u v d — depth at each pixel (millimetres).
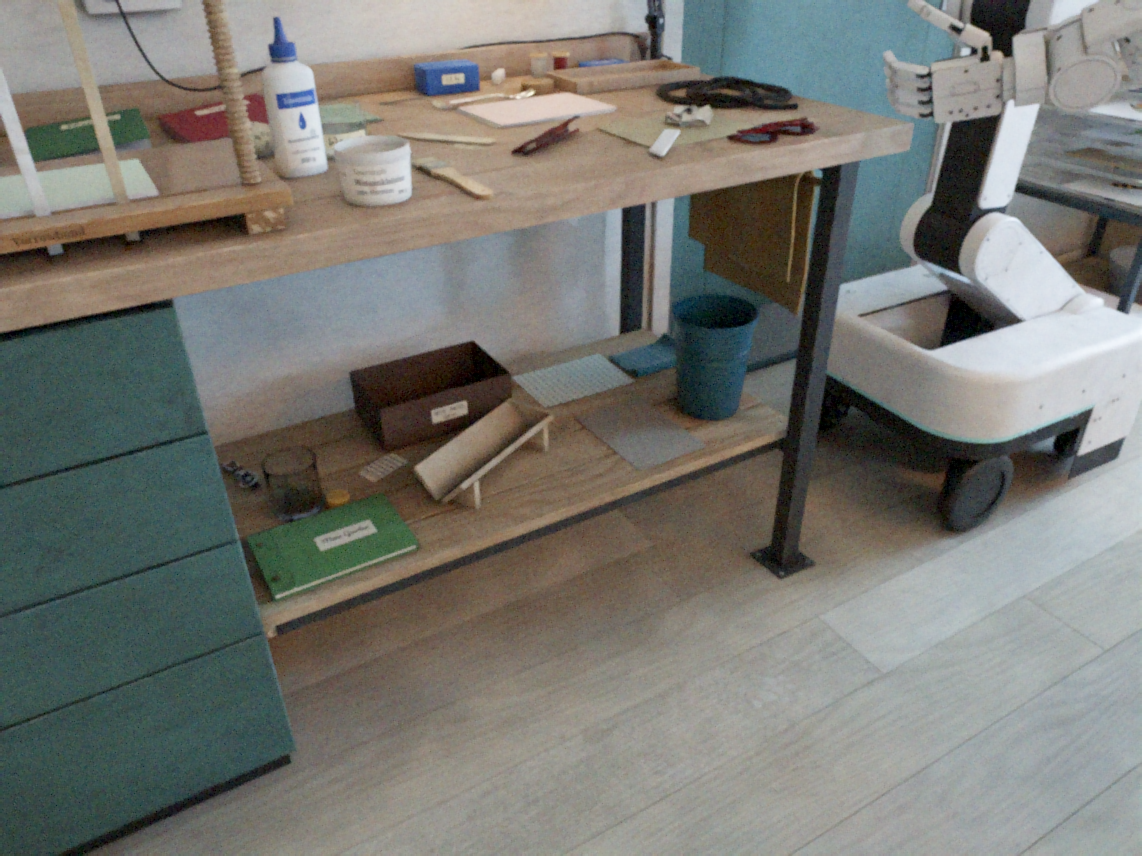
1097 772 1323
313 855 1226
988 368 1639
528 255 1887
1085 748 1360
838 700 1451
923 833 1242
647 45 1656
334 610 1270
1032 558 1747
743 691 1467
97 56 1331
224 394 1678
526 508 1416
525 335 1979
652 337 1955
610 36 1714
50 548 937
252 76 1420
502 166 1107
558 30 1690
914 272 2055
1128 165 2252
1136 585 1675
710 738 1387
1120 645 1544
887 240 2482
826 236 1379
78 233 810
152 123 1350
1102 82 1050
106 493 941
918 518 1864
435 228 964
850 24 2058
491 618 1624
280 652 1558
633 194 1080
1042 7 1429
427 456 1552
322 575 1263
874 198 2374
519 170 1089
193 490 991
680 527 1848
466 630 1598
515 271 1888
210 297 1582
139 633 1039
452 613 1637
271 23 1432
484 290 1870
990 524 1843
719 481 1991
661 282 2097
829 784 1312
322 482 1488
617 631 1590
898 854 1215
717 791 1305
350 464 1534
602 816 1272
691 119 1253
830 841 1233
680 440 1582
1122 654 1526
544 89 1500
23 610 956
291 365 1722
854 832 1245
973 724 1402
